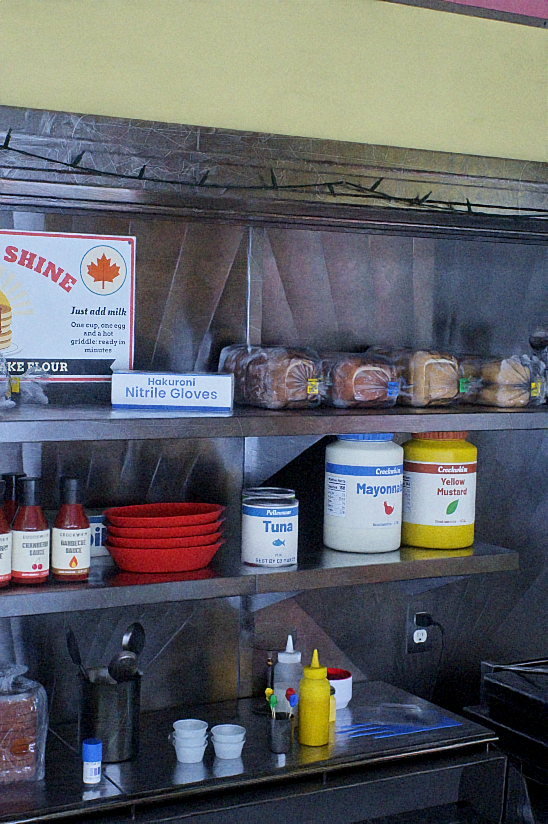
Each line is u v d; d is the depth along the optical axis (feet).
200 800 7.114
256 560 7.502
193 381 7.531
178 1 6.423
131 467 8.133
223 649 8.550
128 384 7.535
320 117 6.914
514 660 9.788
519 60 7.493
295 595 8.794
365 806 7.977
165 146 6.445
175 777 7.109
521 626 9.797
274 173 6.753
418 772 7.587
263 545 7.483
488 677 8.922
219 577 7.169
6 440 6.577
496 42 7.394
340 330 8.818
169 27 6.421
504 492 9.623
